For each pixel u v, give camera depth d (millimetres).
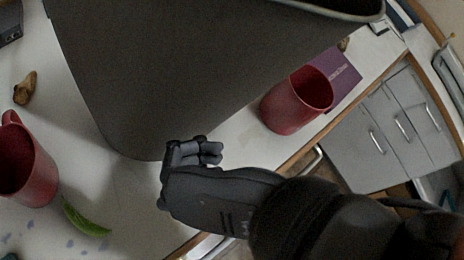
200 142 216
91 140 322
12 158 246
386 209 116
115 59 131
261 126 426
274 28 105
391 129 1070
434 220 92
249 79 154
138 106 183
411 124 973
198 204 161
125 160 332
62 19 112
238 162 391
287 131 417
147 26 103
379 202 121
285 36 112
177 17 97
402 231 113
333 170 1617
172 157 191
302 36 114
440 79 871
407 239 101
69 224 277
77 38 123
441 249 80
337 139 1367
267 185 148
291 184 137
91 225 281
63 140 306
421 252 87
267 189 147
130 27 104
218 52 121
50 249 255
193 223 176
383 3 132
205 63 130
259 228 130
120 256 290
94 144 322
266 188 147
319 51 142
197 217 169
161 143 263
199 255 1174
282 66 147
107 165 321
